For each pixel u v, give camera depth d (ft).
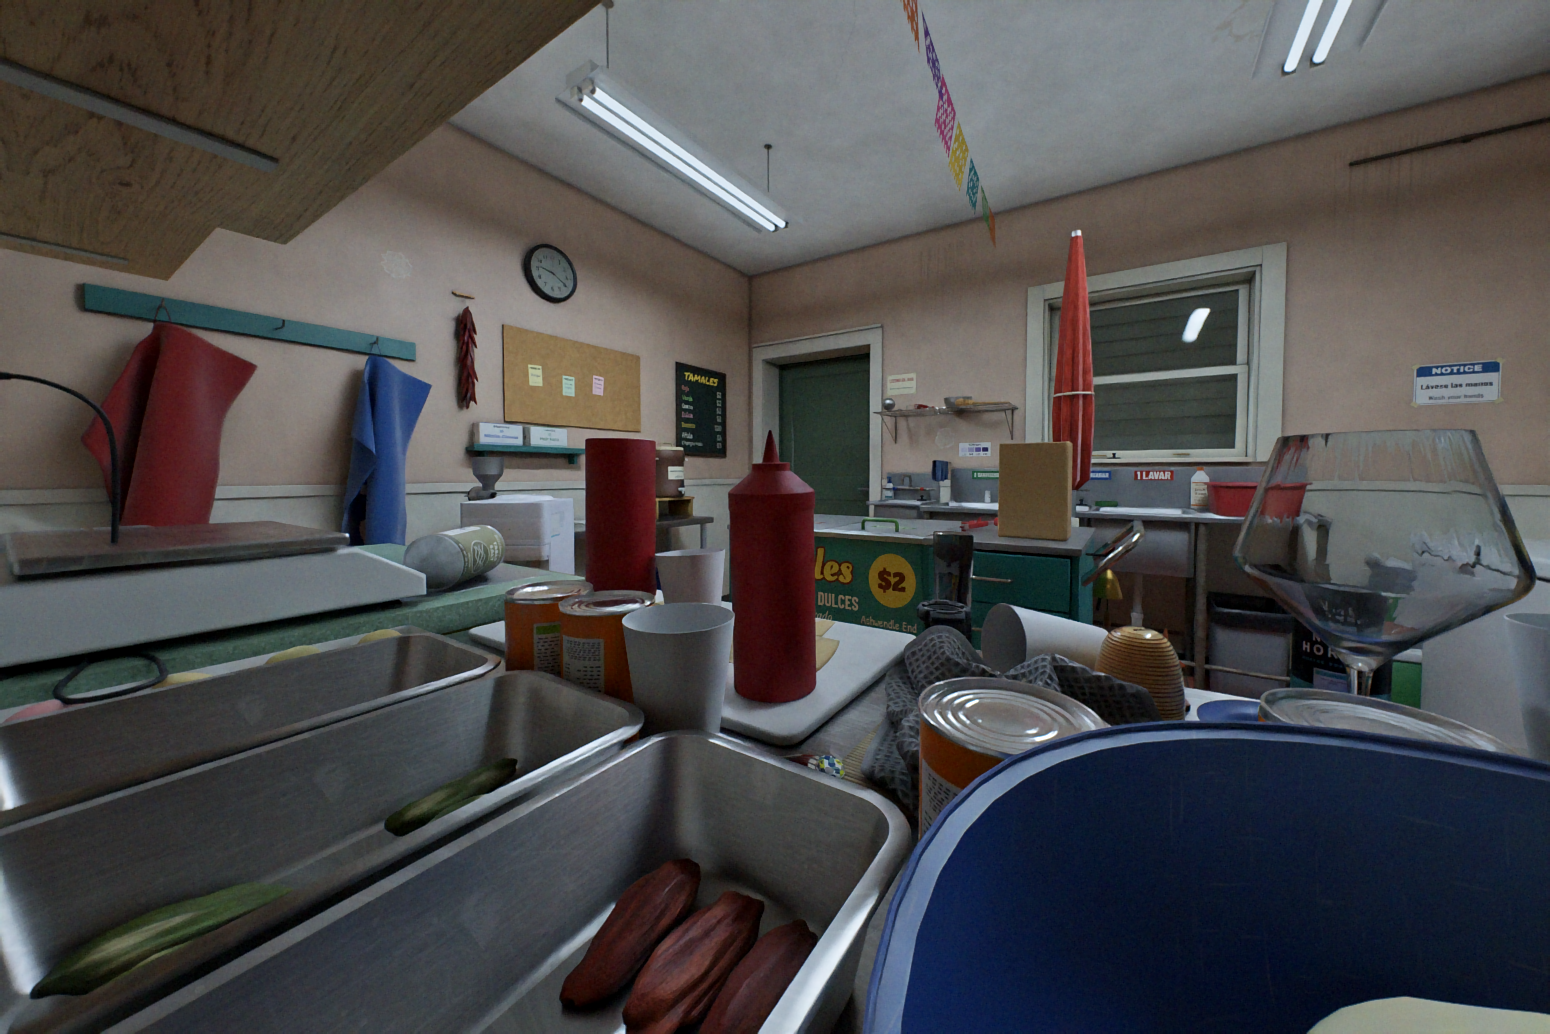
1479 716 5.686
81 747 1.070
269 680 1.308
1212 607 7.889
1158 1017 0.542
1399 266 7.888
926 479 11.916
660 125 6.470
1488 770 0.563
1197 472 9.068
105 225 2.275
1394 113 7.875
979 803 0.500
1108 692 1.376
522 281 9.170
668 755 0.954
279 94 1.076
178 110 1.124
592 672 1.282
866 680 1.684
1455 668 6.121
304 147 1.252
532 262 9.226
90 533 2.063
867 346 12.774
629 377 11.100
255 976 0.515
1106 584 4.759
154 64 0.997
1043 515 4.938
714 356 13.388
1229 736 0.630
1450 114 7.577
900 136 8.469
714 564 1.922
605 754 0.974
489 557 2.841
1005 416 10.993
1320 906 0.597
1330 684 1.381
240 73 1.019
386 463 7.095
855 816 0.784
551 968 0.730
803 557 1.513
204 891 0.833
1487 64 6.970
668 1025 0.624
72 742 1.062
